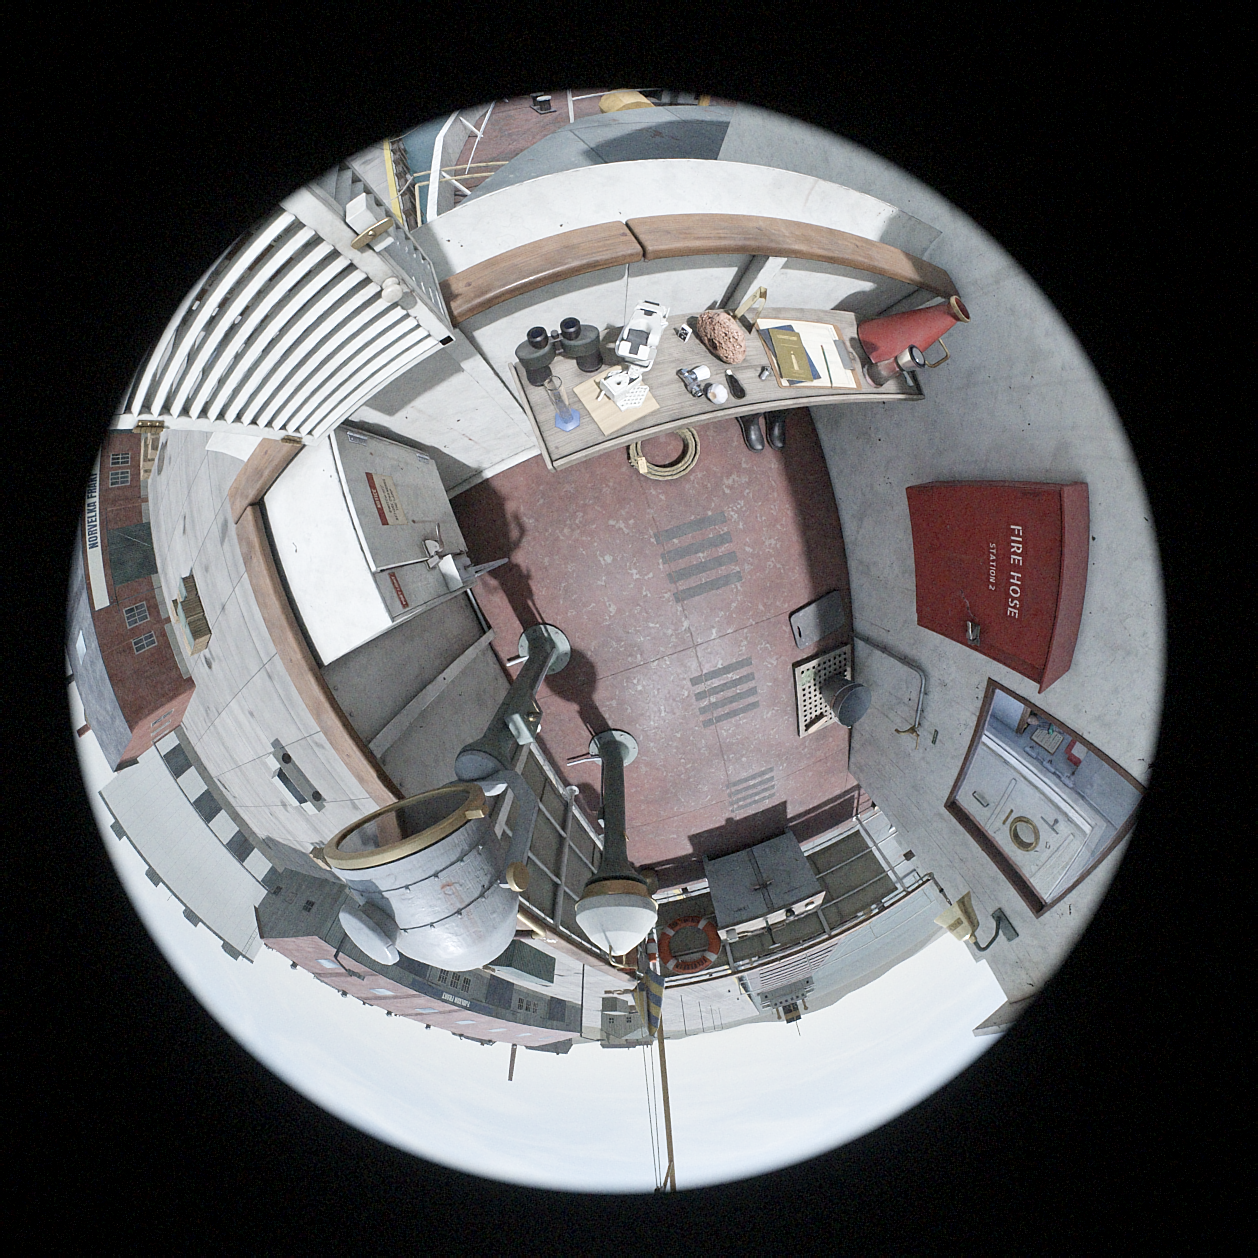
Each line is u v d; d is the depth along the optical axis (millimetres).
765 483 1419
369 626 558
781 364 530
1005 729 1117
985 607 554
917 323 286
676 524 1499
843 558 1551
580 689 1802
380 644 888
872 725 1698
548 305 430
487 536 1496
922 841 1140
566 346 447
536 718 1052
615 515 1481
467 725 1242
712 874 2229
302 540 480
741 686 1819
